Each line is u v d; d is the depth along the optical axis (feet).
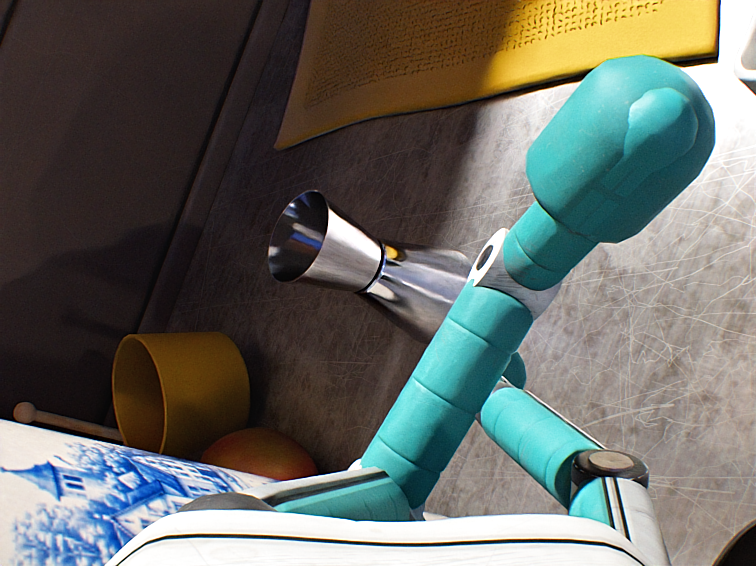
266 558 0.232
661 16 1.127
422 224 1.409
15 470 0.687
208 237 1.999
